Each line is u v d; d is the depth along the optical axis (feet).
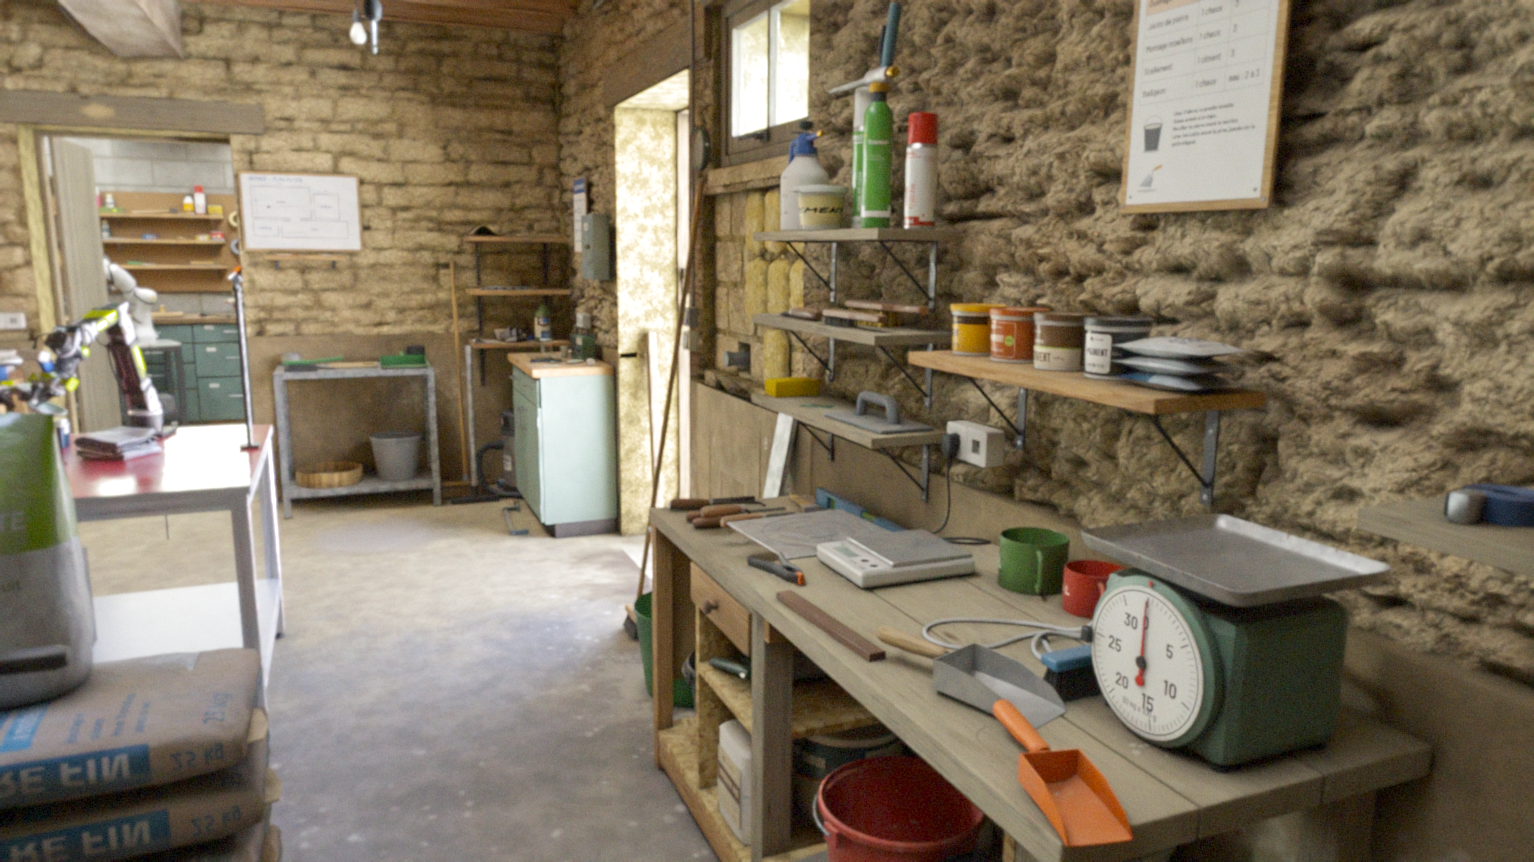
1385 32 4.260
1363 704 4.402
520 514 18.161
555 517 16.588
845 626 5.176
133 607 11.119
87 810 5.063
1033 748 3.782
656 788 8.980
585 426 16.519
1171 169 5.189
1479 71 3.979
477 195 19.339
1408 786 4.231
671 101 14.916
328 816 8.490
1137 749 4.017
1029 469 6.860
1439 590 4.179
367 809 8.602
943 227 7.539
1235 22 4.768
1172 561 4.118
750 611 6.749
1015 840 3.772
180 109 17.204
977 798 3.821
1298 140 4.701
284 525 17.262
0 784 4.800
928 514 7.681
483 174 19.316
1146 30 5.290
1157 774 3.826
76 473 9.343
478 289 19.236
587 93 17.438
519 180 19.650
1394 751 4.025
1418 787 4.191
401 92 18.517
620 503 16.831
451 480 20.049
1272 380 4.840
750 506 9.068
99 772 4.954
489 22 18.521
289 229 18.143
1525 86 3.739
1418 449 4.230
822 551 6.294
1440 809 4.110
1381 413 4.450
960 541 6.817
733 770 7.492
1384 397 4.349
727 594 7.115
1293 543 4.268
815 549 6.863
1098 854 3.442
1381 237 4.351
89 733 5.017
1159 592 3.932
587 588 14.244
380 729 10.016
